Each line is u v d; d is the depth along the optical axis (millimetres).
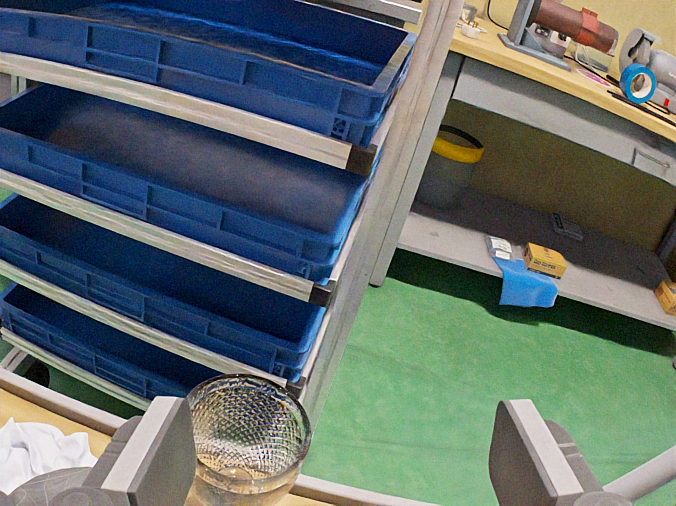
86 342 859
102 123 855
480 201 2059
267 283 653
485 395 1495
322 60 782
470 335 1697
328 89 524
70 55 563
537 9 1306
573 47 1784
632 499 373
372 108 555
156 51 529
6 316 882
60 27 544
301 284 642
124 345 957
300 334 839
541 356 1694
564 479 84
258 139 551
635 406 1591
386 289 1784
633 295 1793
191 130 903
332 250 660
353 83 515
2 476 376
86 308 778
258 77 533
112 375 882
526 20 1329
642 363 1792
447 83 1357
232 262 648
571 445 101
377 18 1208
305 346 733
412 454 1275
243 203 756
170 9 875
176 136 873
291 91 534
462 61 1318
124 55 540
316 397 1013
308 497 471
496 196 2194
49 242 855
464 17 1563
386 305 1718
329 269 661
